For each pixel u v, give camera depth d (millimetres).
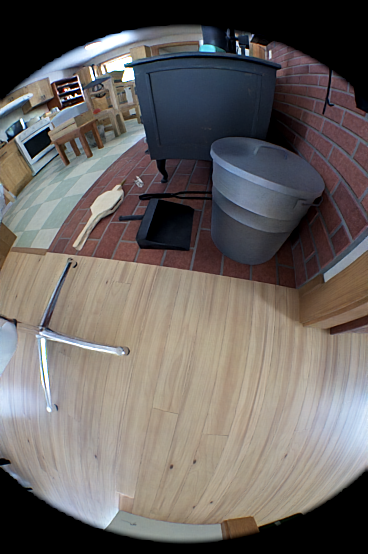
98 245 631
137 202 721
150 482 248
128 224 666
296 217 319
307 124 276
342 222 259
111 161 998
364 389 286
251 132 407
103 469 260
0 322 223
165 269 564
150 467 287
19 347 459
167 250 595
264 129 374
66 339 401
